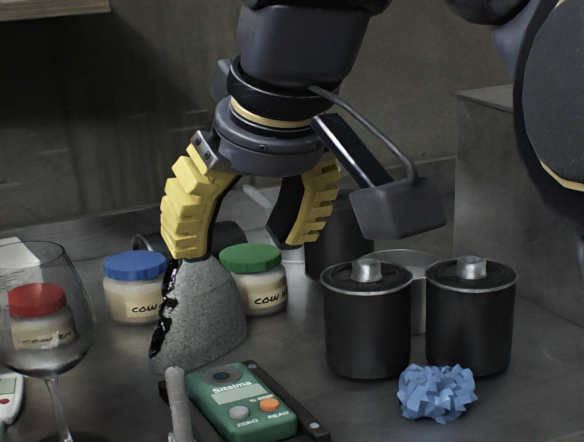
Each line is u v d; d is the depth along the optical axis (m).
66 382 0.876
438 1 1.246
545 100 0.122
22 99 1.075
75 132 1.117
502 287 0.798
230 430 0.736
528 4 0.142
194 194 0.420
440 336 0.834
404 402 0.786
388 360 0.836
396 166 1.316
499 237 1.022
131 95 1.127
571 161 0.117
